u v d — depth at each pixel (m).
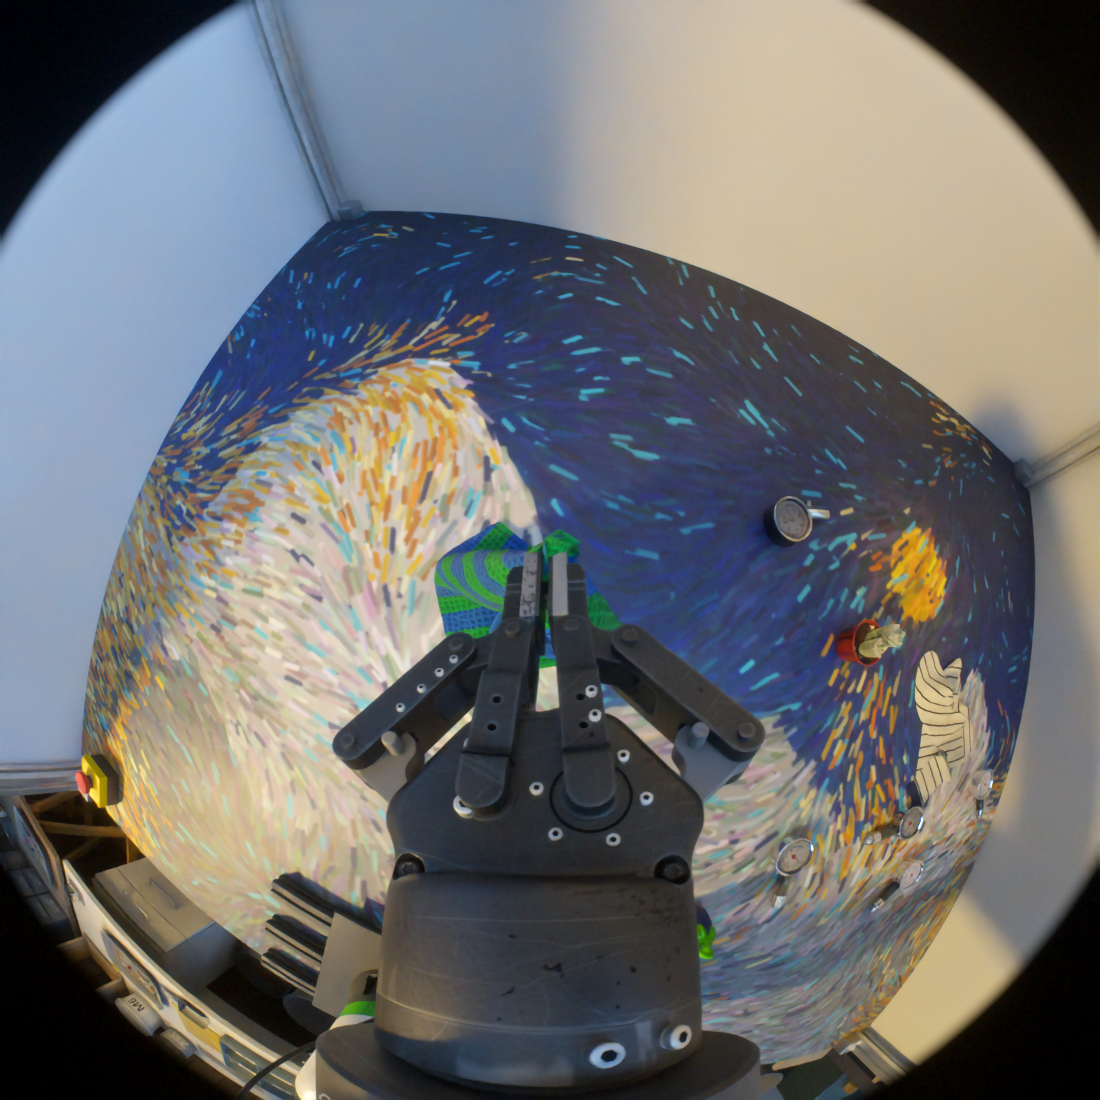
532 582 0.163
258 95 0.278
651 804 0.095
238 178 0.389
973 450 0.540
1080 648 0.301
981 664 0.445
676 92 0.308
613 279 0.594
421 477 0.510
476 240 0.621
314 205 0.599
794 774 0.424
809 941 0.353
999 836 0.324
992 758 0.401
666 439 0.524
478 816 0.095
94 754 0.394
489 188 0.571
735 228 0.501
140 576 0.477
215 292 0.504
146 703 0.430
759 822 0.411
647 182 0.481
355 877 0.391
